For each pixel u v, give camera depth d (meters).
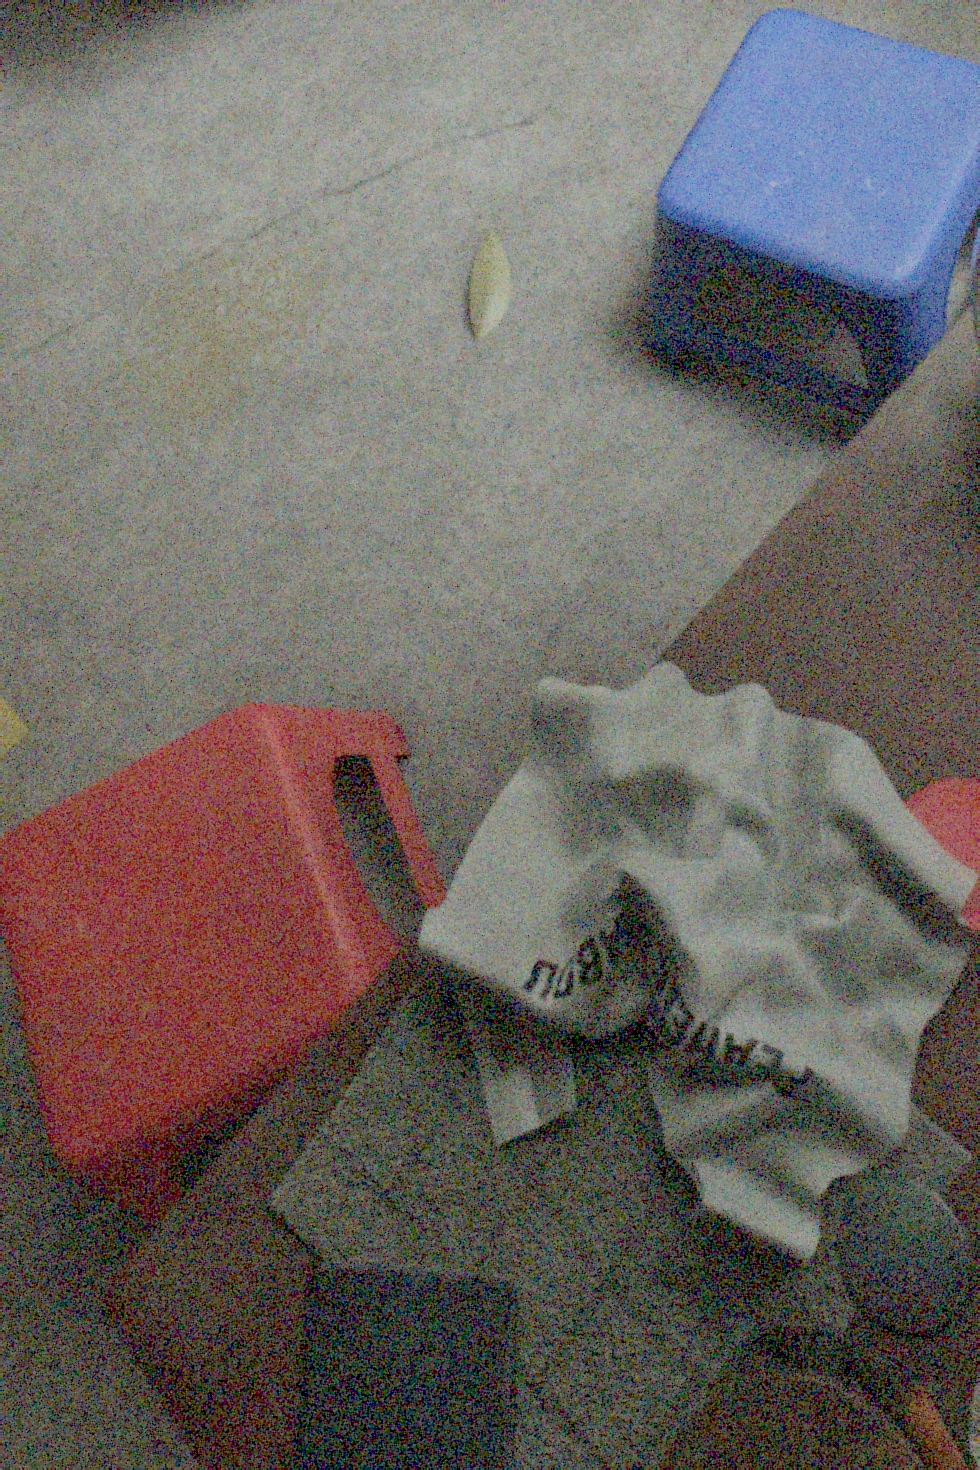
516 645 1.502
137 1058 1.127
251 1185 0.758
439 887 1.344
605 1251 0.711
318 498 1.632
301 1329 0.722
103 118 1.984
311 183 1.856
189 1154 1.327
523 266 1.730
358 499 1.621
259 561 1.608
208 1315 0.733
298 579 1.588
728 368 1.610
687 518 1.533
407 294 1.743
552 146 1.809
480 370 1.671
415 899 1.398
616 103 1.822
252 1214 0.751
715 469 1.554
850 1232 0.690
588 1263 0.710
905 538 0.858
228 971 1.145
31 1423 1.248
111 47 2.048
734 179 1.417
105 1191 1.147
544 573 1.535
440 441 1.636
